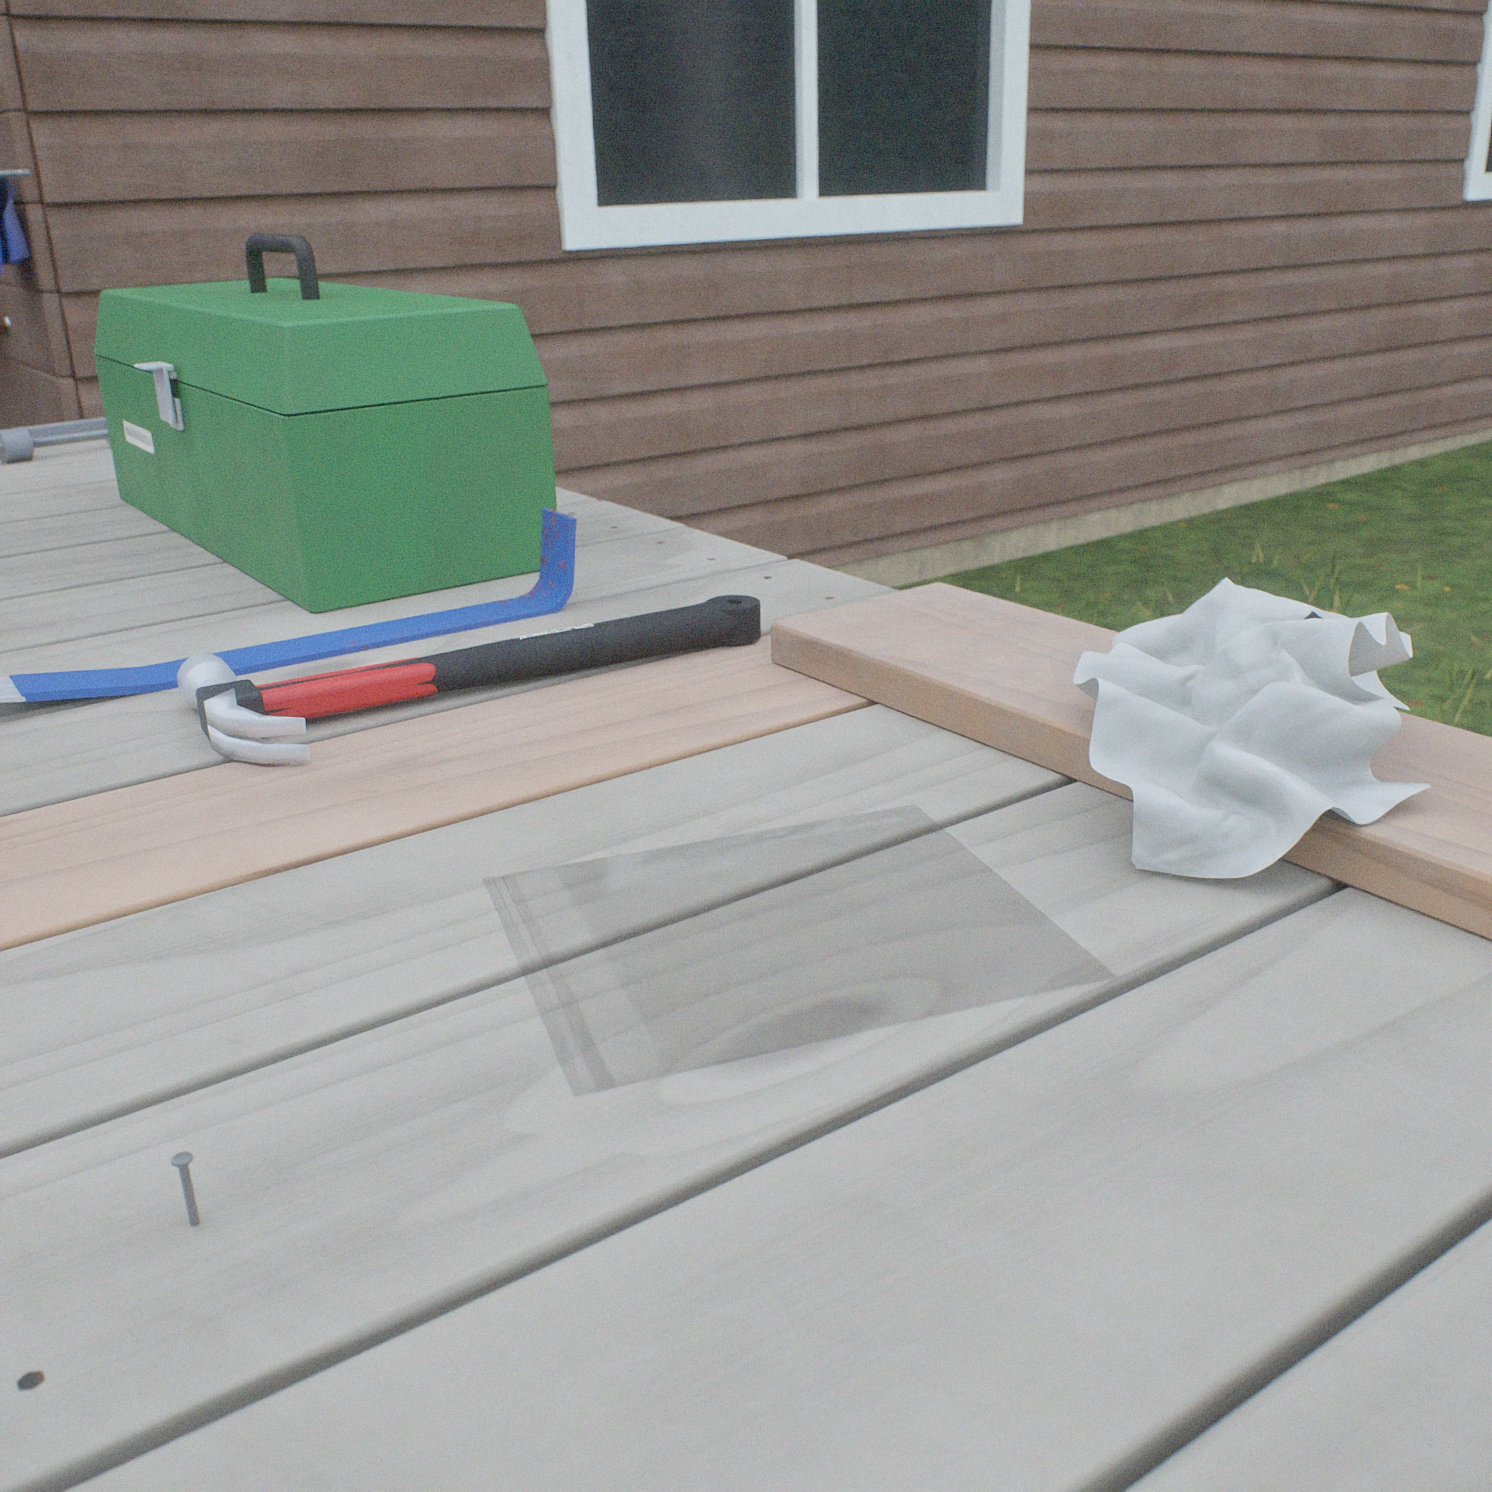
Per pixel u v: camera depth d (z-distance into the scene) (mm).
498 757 731
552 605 967
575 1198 414
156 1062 484
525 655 823
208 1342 366
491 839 641
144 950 555
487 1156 433
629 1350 360
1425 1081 455
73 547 1185
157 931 569
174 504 1204
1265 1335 359
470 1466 328
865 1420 338
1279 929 548
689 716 778
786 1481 323
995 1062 472
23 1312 377
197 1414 348
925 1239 395
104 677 842
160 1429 343
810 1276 383
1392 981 511
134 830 659
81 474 1489
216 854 633
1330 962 524
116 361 1328
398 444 979
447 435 997
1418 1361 349
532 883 600
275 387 942
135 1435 340
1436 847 551
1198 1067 466
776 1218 404
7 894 602
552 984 525
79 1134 448
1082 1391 344
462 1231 402
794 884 593
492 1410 343
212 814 674
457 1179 424
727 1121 446
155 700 826
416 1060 481
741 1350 359
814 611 956
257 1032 500
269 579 1038
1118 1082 460
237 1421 342
